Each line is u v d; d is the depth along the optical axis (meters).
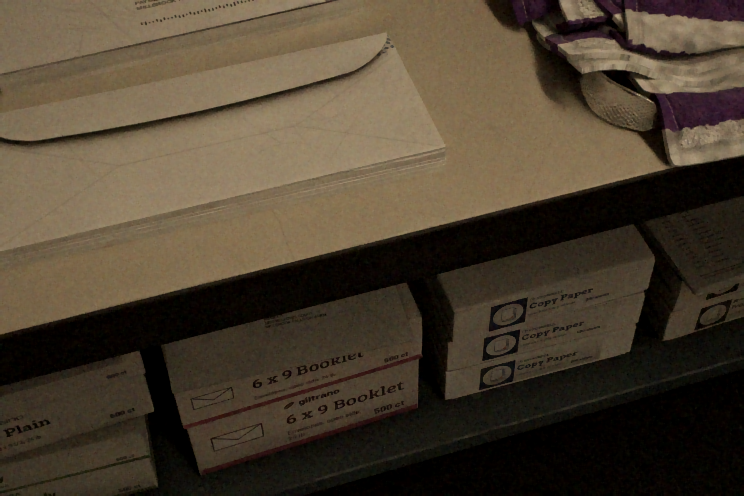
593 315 1.137
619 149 0.603
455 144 0.609
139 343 0.564
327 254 0.559
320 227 0.570
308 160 0.581
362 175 0.581
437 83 0.643
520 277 1.087
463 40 0.669
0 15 0.673
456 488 1.360
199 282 0.548
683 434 1.402
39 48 0.651
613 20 0.631
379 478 1.372
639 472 1.368
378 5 0.694
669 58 0.631
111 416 1.029
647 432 1.405
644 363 1.204
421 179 0.591
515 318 1.098
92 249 0.564
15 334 0.532
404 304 1.059
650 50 0.619
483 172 0.594
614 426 1.412
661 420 1.416
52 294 0.545
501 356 1.146
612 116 0.613
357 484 1.367
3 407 0.961
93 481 1.077
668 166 0.593
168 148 0.590
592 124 0.616
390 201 0.581
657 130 0.609
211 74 0.629
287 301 0.575
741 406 1.427
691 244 1.159
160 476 1.127
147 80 0.652
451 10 0.689
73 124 0.599
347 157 0.582
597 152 0.601
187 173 0.577
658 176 0.593
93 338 0.550
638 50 0.621
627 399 1.193
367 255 0.567
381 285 0.589
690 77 0.621
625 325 1.170
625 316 1.158
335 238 0.565
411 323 1.052
